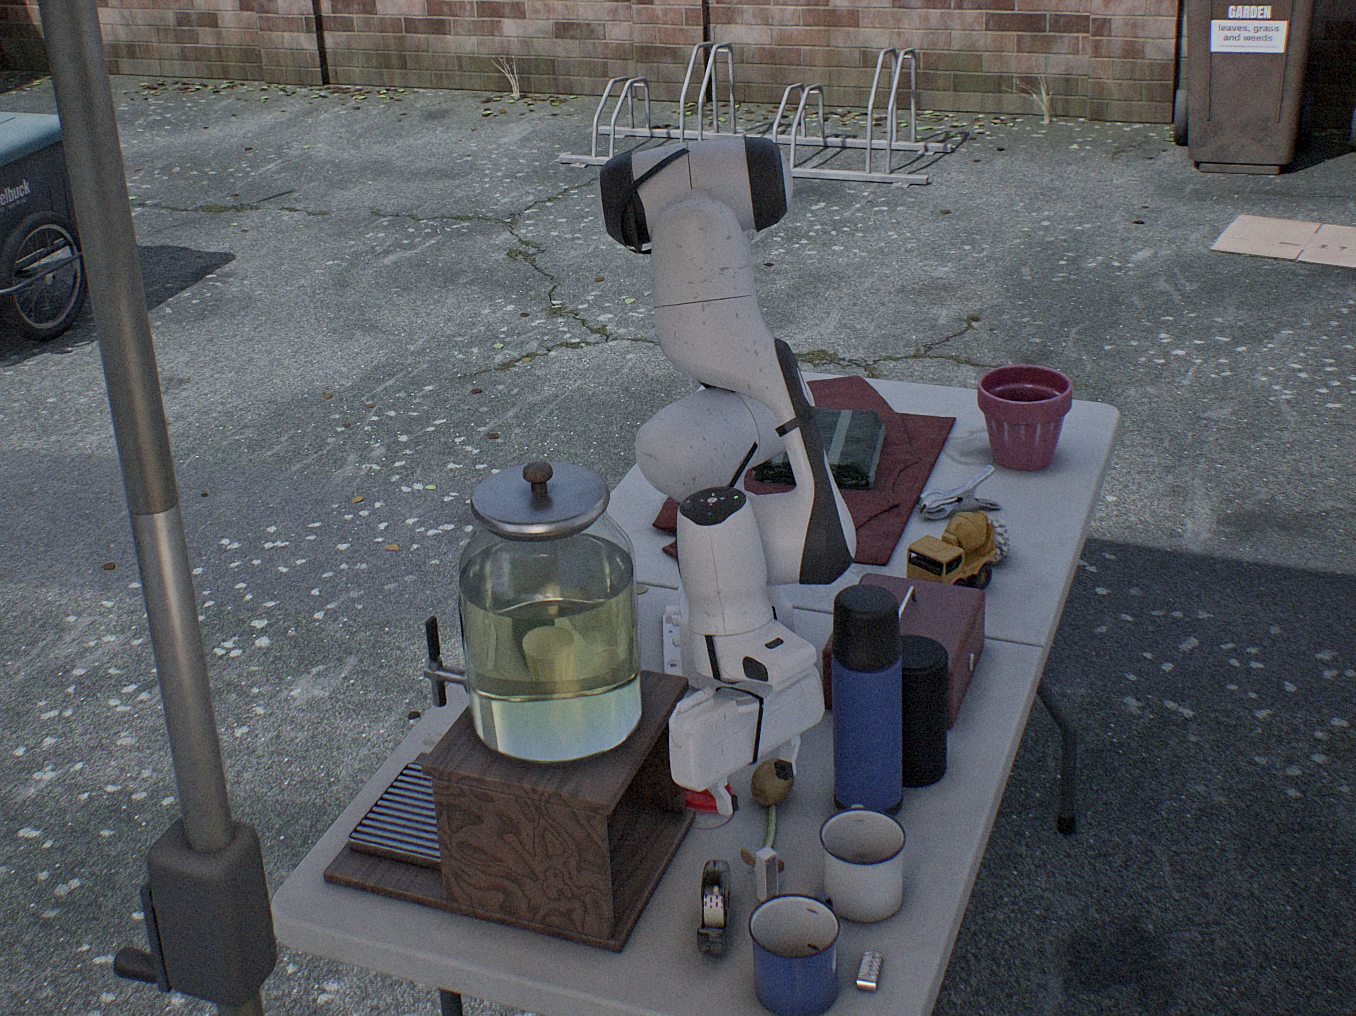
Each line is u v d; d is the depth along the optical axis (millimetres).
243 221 6544
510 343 5287
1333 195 6018
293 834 3209
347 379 5117
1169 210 5988
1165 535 3990
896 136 6807
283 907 1918
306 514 4358
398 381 5079
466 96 8018
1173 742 3288
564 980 1788
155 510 1333
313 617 3905
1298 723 3317
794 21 7387
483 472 4507
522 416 4804
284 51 8379
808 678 1892
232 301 5773
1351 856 2970
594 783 1781
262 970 1496
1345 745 3246
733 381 1879
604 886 1792
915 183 6410
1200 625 3643
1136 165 6460
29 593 4087
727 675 1810
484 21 7953
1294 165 6341
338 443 4723
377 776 2124
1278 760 3219
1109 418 2886
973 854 1927
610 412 4790
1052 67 7038
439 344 5316
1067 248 5717
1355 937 2796
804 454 1870
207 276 6013
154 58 8739
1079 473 2718
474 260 5984
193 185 7012
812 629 2360
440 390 5001
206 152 7443
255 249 6240
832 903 1787
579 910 1817
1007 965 2790
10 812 3325
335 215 6538
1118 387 4725
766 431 2138
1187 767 3218
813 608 2411
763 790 2003
